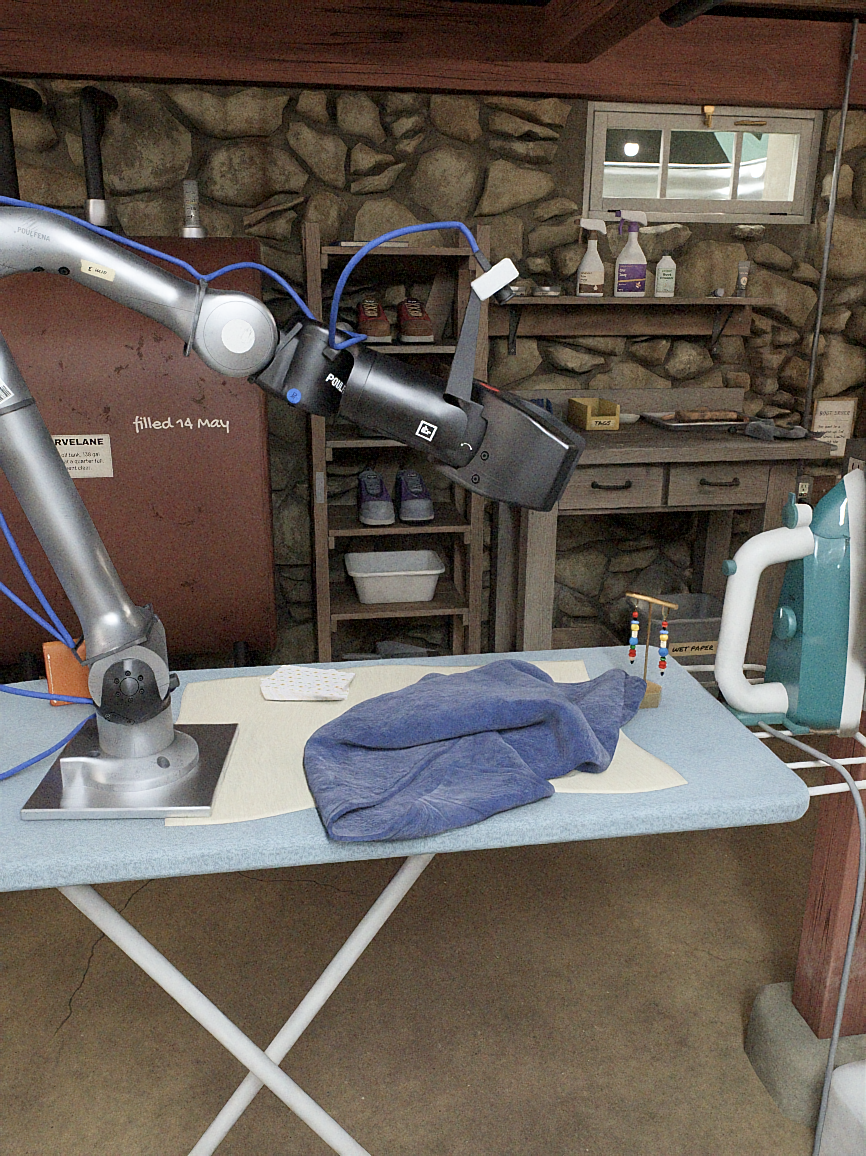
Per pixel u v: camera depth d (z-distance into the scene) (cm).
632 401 309.1
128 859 75.4
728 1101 158.5
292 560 311.3
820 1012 154.7
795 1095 153.8
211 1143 111.1
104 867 75.1
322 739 88.0
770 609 285.4
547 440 76.3
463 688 92.5
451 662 113.0
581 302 280.2
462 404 79.2
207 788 82.5
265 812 80.8
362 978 185.8
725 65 285.4
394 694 93.9
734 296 314.7
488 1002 179.9
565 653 115.9
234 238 238.1
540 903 208.5
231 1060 166.1
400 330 270.6
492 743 86.7
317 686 101.3
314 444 265.5
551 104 282.9
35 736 94.1
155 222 273.6
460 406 79.3
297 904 207.7
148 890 212.1
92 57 258.3
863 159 305.3
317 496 269.9
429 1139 151.1
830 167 307.1
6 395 72.8
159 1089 160.1
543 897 210.6
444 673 109.6
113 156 266.8
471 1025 174.3
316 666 111.5
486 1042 170.4
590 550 330.9
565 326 298.6
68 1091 159.6
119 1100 157.9
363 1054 167.6
